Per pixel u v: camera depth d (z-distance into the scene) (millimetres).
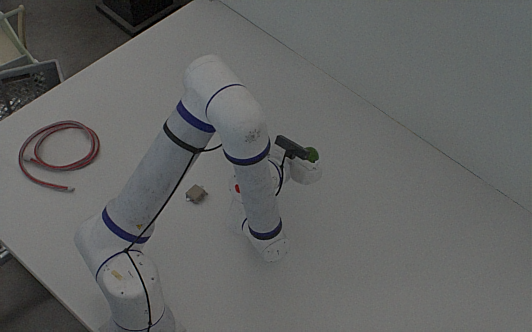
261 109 2830
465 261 3368
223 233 3471
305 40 3916
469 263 3362
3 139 3772
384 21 3498
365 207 3522
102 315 3280
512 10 3026
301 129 3757
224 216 3516
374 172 3618
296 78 3923
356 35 3660
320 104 3834
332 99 3848
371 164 3642
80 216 3535
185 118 2917
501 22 3087
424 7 3307
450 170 3613
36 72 5079
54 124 3790
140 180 3014
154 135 3761
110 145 3737
